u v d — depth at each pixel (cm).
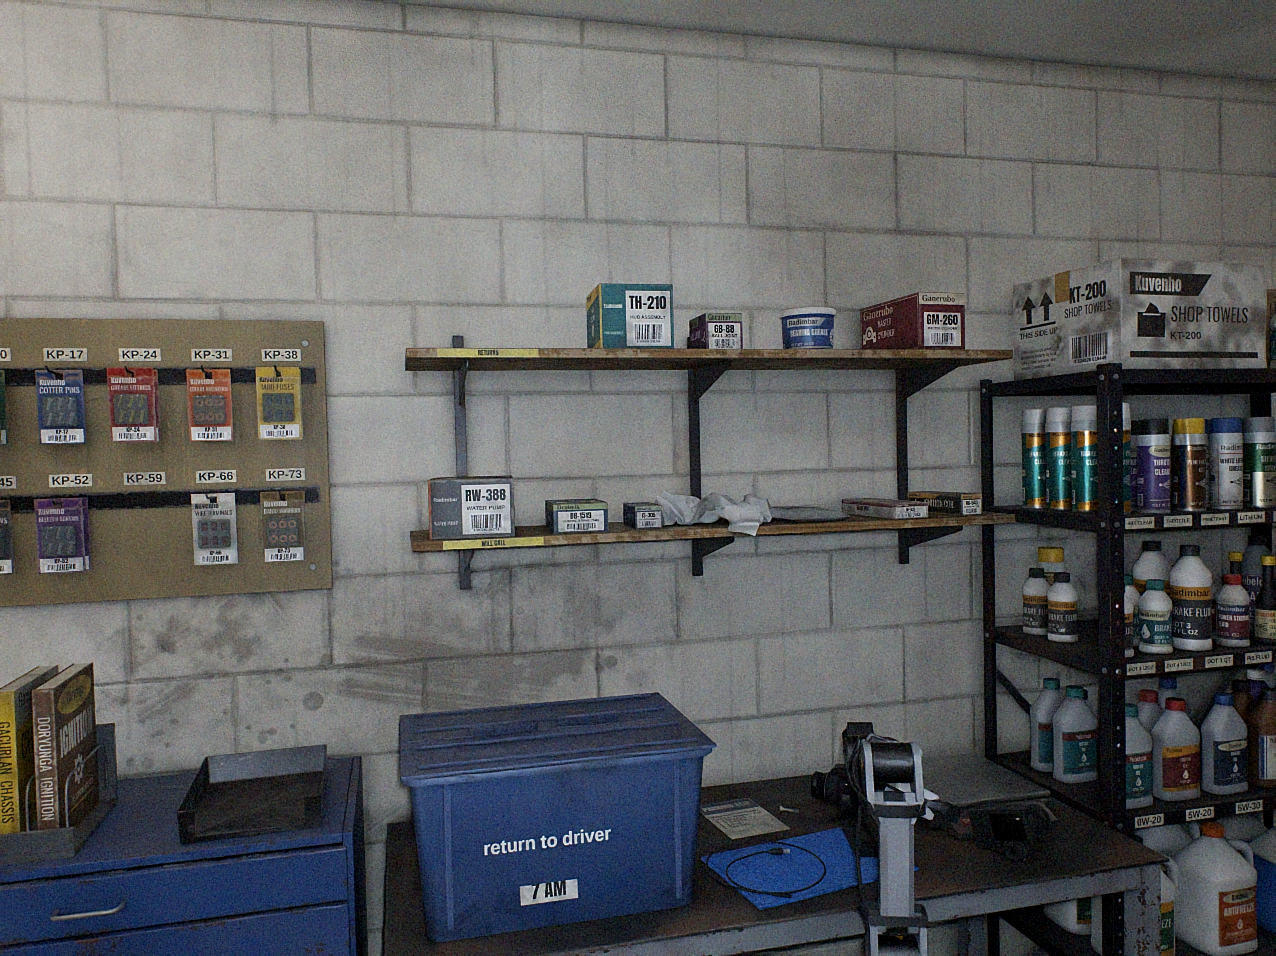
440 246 214.4
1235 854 222.4
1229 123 266.9
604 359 196.7
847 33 231.6
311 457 206.8
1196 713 268.5
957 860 187.2
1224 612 219.1
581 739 172.4
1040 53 246.4
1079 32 234.2
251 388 203.5
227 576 203.2
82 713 174.9
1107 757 206.5
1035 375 235.1
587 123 222.0
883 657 244.0
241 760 196.0
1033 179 252.0
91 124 196.6
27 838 158.5
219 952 161.8
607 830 165.2
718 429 231.7
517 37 217.7
